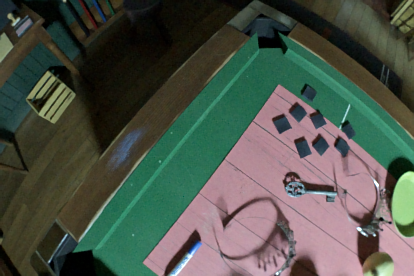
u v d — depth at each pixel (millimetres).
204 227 437
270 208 449
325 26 1636
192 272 406
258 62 565
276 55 574
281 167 476
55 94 1216
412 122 474
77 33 1376
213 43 536
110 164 439
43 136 1315
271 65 563
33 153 1274
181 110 477
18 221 1113
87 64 1498
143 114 474
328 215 440
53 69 1393
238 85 542
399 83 1474
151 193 461
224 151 490
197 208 450
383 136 501
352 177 466
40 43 1144
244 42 539
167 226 439
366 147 492
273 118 513
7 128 1241
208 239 429
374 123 508
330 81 520
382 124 481
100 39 1577
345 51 1549
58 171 1239
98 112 1367
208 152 489
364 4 1830
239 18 566
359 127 509
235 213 446
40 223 1123
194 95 488
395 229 417
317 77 548
